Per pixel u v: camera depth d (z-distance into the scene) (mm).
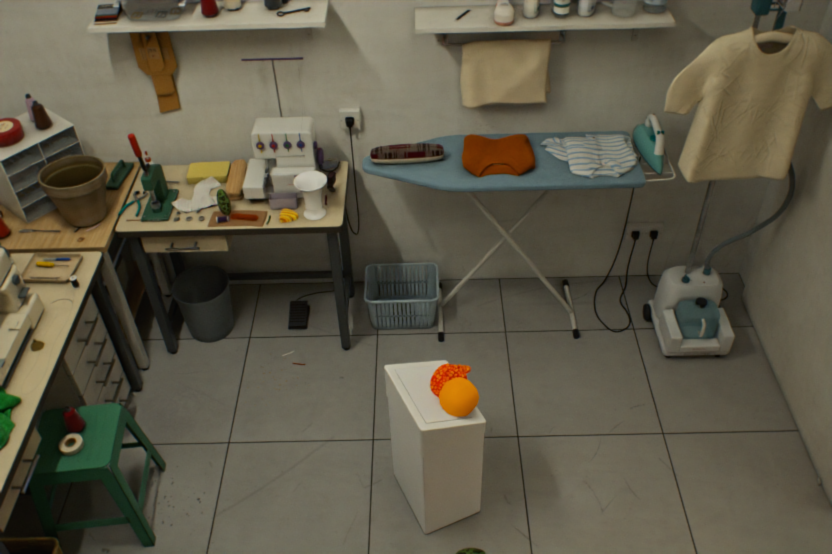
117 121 3412
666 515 3063
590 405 3454
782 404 3435
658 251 3938
